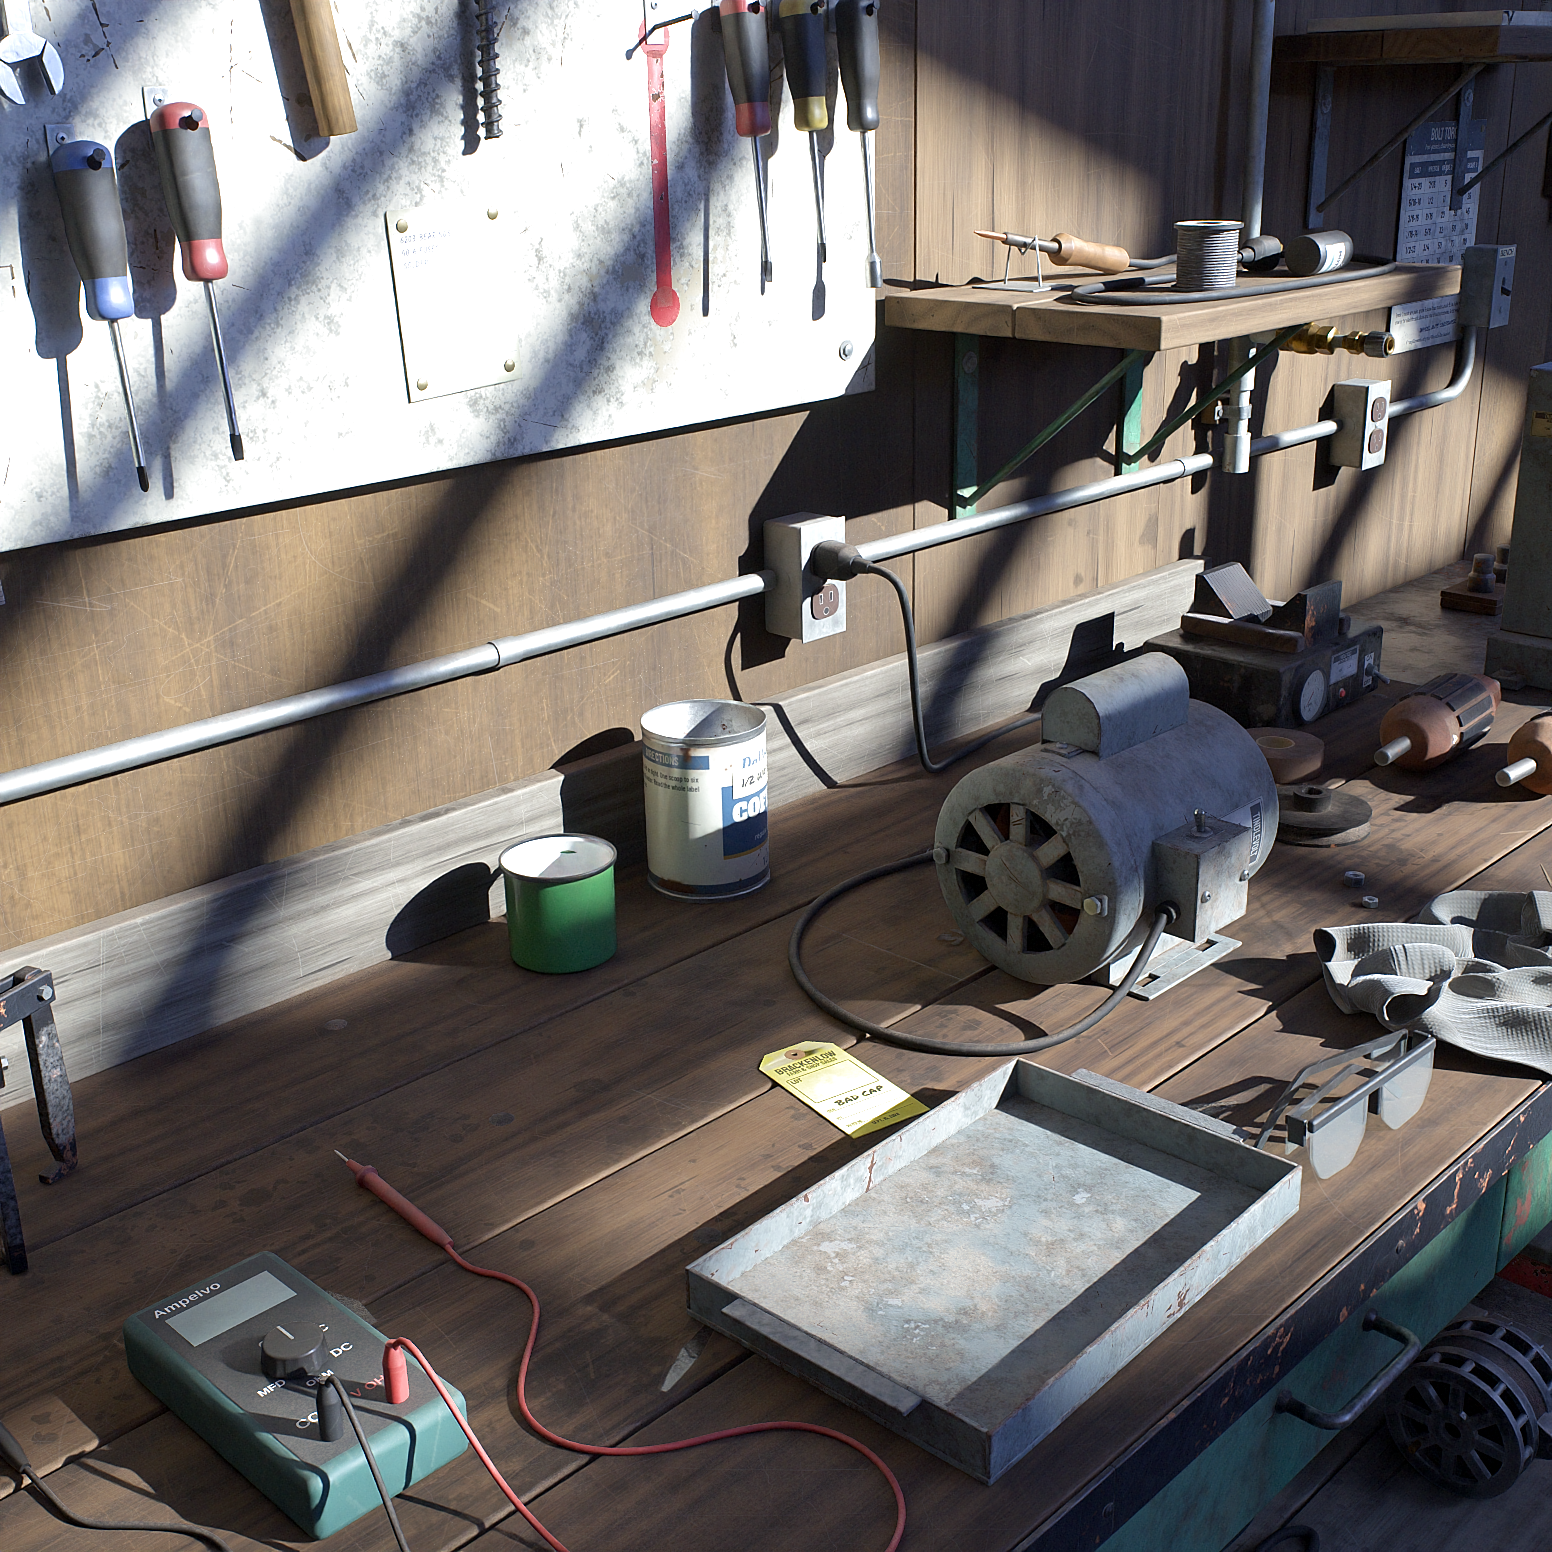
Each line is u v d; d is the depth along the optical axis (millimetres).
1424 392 2477
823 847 1604
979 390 1804
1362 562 2459
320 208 1230
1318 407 2284
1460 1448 1785
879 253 1659
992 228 1763
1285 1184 1050
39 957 1204
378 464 1307
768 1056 1257
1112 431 1980
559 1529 847
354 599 1345
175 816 1280
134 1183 1127
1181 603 2110
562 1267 1037
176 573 1240
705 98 1445
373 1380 892
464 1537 846
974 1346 958
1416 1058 1152
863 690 1741
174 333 1177
